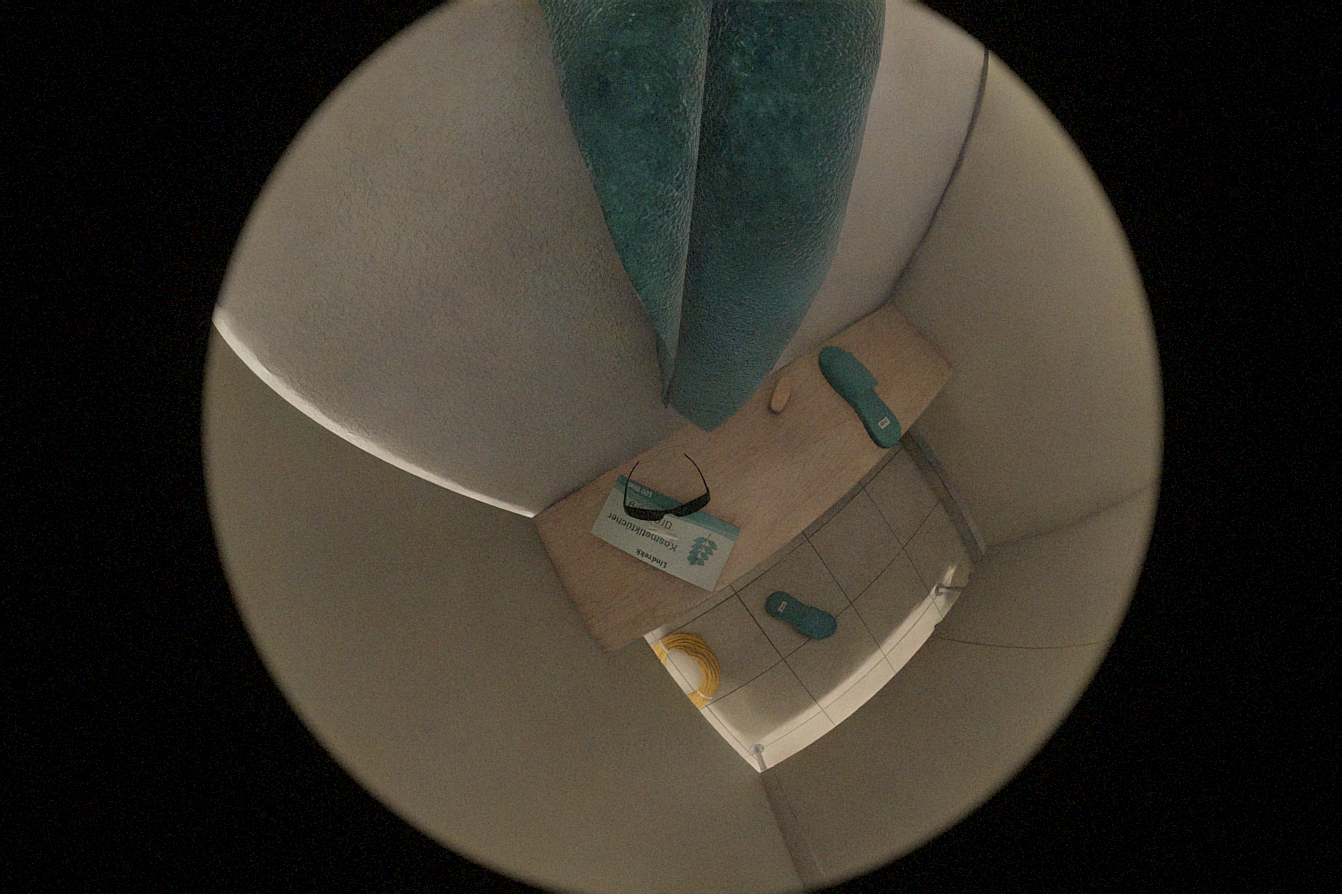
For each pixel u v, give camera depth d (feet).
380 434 0.652
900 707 1.316
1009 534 1.838
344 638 0.198
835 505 3.124
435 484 0.922
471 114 0.242
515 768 0.322
